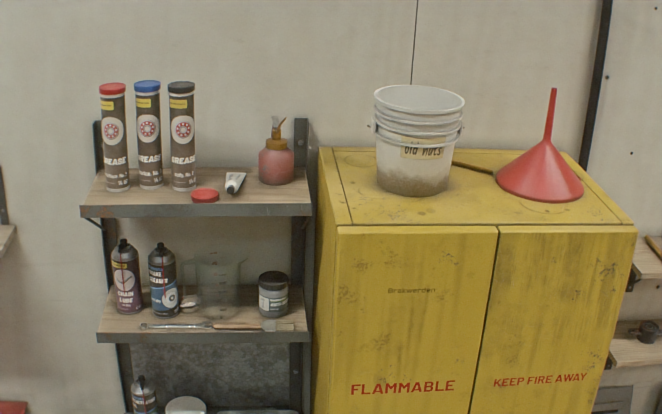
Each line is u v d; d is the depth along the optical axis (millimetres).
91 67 1614
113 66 1621
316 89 1716
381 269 1434
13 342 1916
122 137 1552
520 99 1791
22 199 1734
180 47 1625
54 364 1965
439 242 1423
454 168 1695
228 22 1615
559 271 1492
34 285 1846
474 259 1451
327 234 1560
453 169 1689
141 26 1589
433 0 1652
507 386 1614
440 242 1424
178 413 1910
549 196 1554
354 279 1436
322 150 1745
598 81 1755
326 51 1677
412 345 1526
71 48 1585
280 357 2026
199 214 1551
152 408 1903
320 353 1752
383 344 1515
